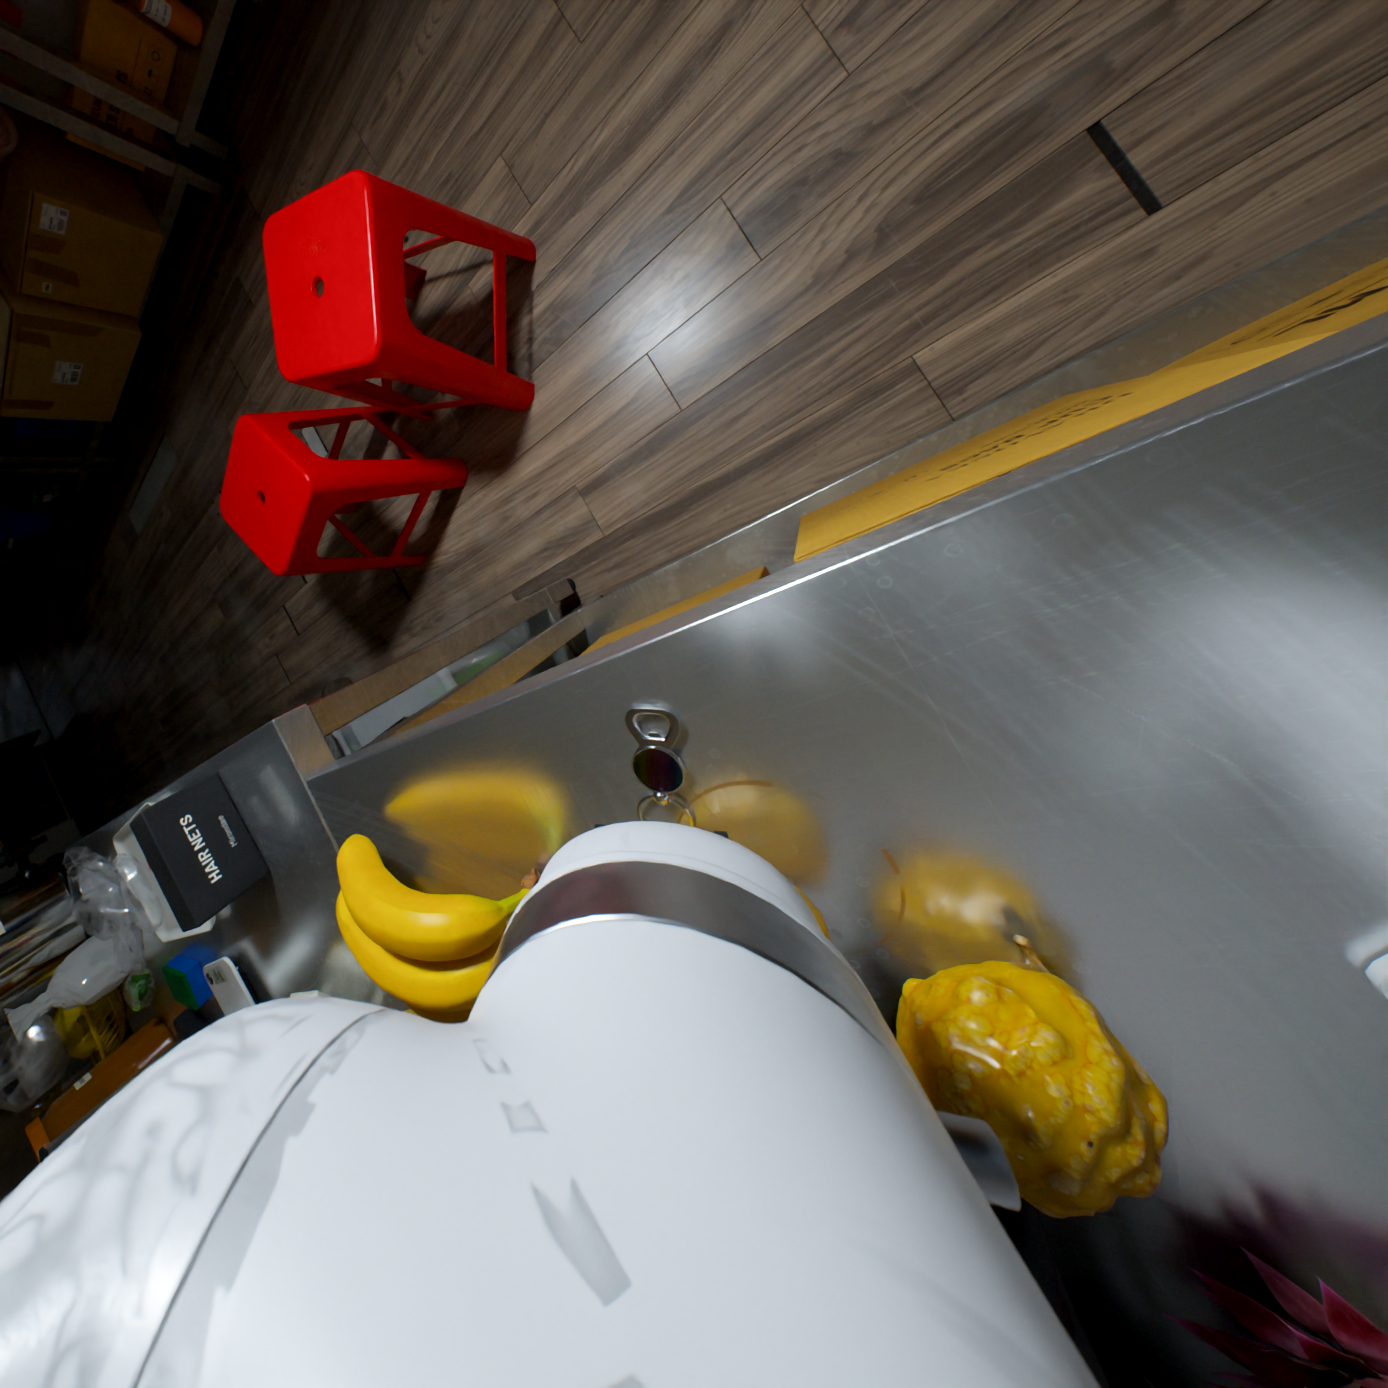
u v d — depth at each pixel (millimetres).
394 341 753
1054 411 475
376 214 695
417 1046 67
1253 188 541
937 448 614
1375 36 486
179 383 1860
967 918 205
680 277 865
